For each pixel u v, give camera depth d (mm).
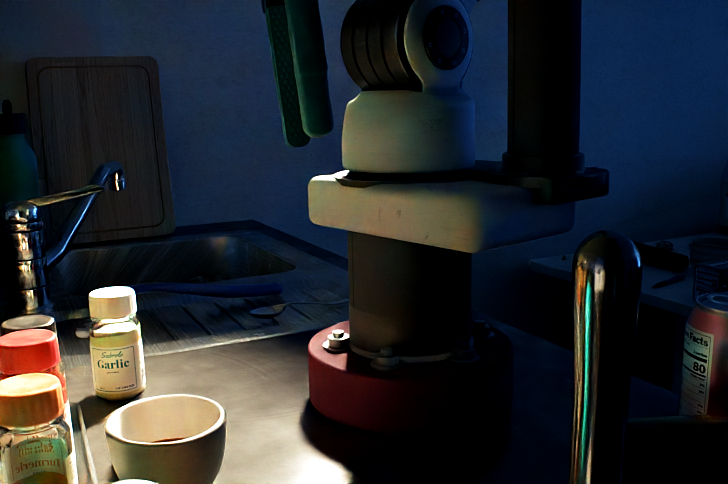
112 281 1314
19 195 1059
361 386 557
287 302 951
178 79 1477
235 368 707
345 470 507
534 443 539
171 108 1480
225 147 1541
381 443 546
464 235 486
